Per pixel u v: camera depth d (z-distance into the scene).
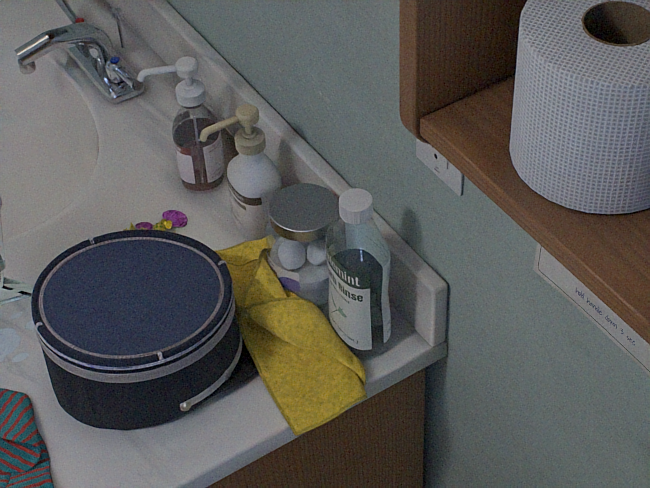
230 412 1.336
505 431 1.367
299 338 1.355
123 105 1.680
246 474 1.359
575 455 1.254
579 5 0.775
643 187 0.780
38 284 1.308
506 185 0.817
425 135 0.868
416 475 1.570
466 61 0.858
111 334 1.266
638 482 1.171
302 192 1.388
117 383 1.260
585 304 1.116
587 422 1.205
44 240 1.517
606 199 0.785
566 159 0.773
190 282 1.325
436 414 1.509
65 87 1.746
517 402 1.313
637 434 1.136
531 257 1.163
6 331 1.422
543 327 1.199
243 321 1.401
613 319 1.088
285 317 1.365
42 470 1.286
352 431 1.425
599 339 1.123
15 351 1.403
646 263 0.767
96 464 1.298
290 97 1.478
